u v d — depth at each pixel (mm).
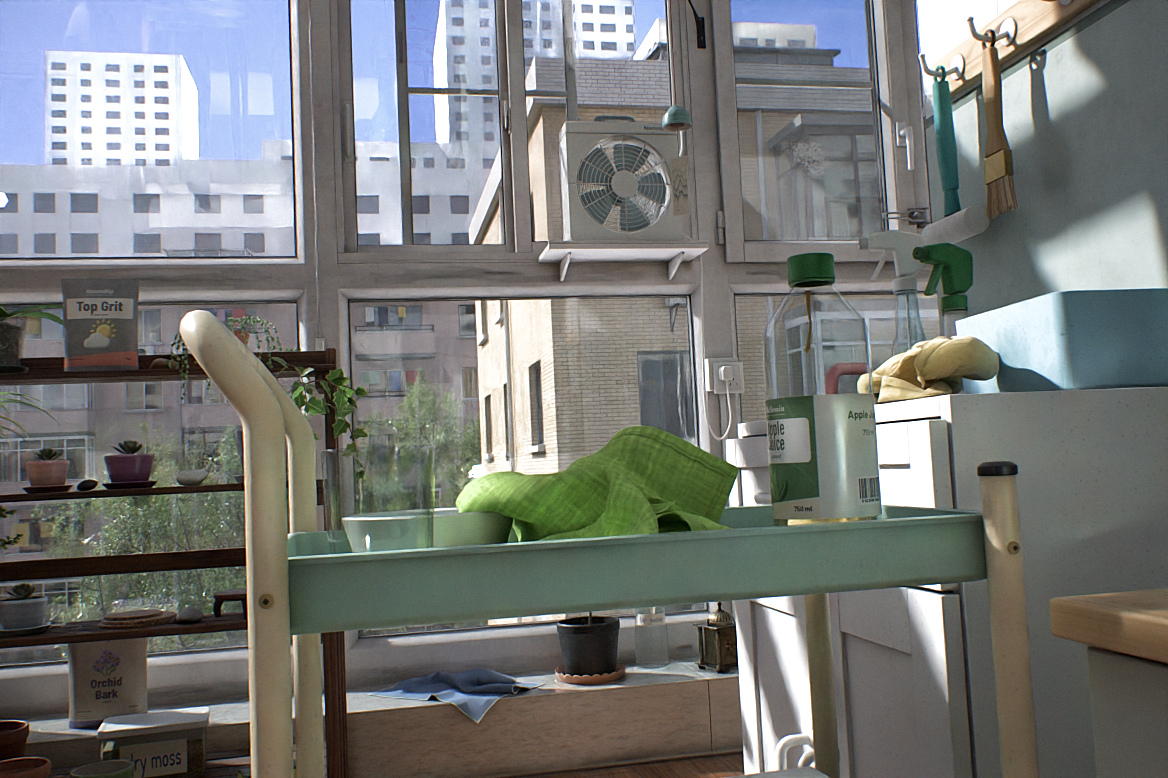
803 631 1198
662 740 2485
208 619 1891
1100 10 1197
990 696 900
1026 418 930
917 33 3136
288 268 2675
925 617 929
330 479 2042
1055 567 923
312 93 2697
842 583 630
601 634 2533
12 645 1756
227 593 1889
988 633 905
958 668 900
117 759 2019
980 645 902
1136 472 948
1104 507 938
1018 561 631
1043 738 907
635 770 2416
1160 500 951
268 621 540
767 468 1308
